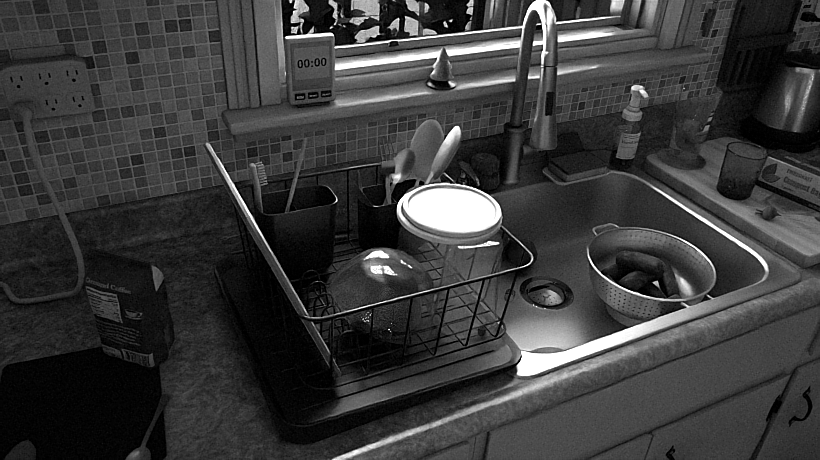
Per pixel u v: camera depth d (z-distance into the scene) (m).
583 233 1.609
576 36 1.524
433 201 1.020
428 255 1.220
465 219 0.984
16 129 1.065
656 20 1.582
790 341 1.299
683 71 1.661
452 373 0.975
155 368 0.976
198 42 1.122
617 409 1.124
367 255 1.173
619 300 1.291
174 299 1.109
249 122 1.173
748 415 1.388
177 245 1.235
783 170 1.416
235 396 0.944
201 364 0.992
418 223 0.962
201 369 0.983
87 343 1.016
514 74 1.419
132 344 0.950
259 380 0.924
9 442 0.858
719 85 1.747
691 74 1.705
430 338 1.034
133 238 1.231
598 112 1.625
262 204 1.083
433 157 1.180
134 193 1.206
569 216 1.568
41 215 1.151
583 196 1.561
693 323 1.121
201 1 1.092
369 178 1.402
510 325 1.349
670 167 1.525
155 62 1.108
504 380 0.995
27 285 1.121
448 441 0.916
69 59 1.020
